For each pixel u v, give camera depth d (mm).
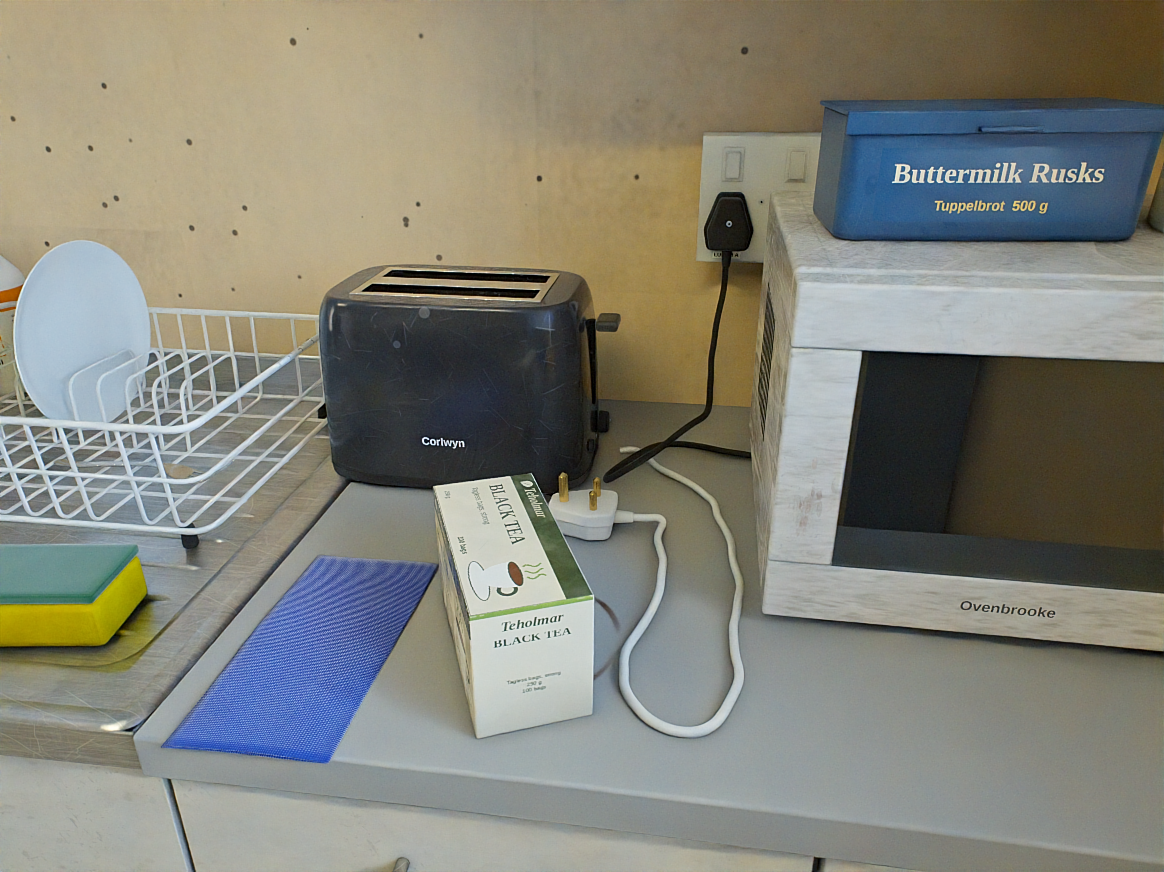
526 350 762
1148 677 596
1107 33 825
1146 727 553
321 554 738
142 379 995
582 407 807
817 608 625
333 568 712
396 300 774
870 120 582
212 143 999
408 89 940
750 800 498
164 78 976
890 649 621
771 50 871
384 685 587
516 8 890
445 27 908
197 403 1056
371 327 774
